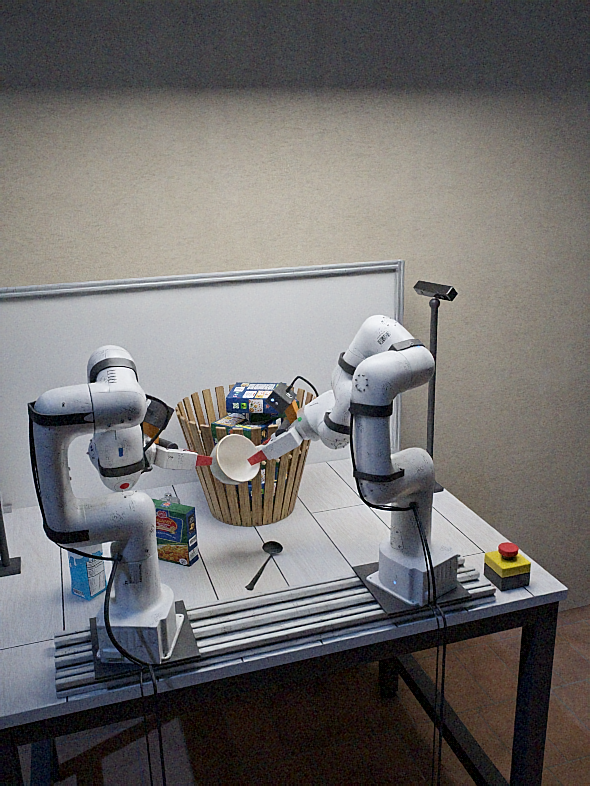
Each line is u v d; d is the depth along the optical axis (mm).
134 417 1170
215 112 1961
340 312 2048
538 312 2442
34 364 1835
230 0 1894
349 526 1786
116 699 1256
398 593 1427
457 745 1943
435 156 2180
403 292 2068
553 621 1535
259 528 1788
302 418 1531
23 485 1913
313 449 2144
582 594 2870
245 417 1835
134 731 2312
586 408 2616
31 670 1307
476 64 2138
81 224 1940
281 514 1816
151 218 1988
